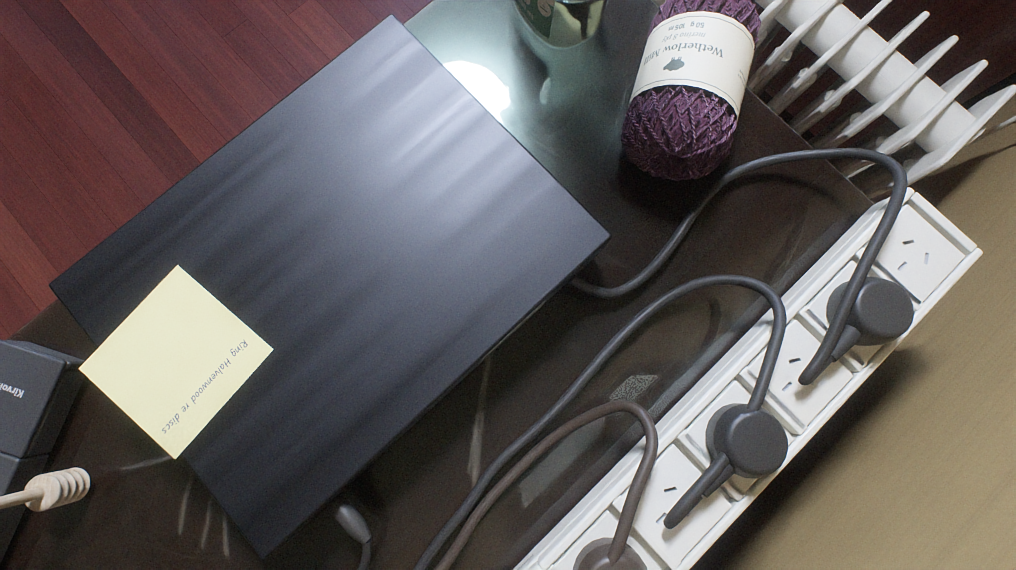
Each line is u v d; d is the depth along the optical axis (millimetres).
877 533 301
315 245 306
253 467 284
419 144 318
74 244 1159
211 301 300
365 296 301
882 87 583
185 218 309
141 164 1194
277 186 313
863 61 583
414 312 299
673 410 322
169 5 1269
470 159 317
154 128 1211
